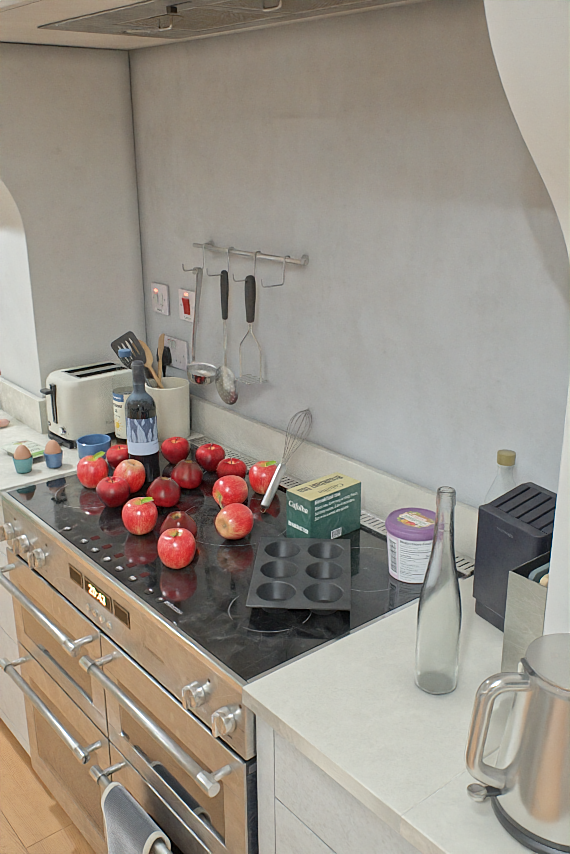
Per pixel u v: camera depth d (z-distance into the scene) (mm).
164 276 2442
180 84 2184
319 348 1968
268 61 1902
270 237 2025
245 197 2069
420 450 1780
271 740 1324
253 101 1971
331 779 1214
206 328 2326
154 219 2421
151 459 2081
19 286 2387
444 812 1067
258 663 1376
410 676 1332
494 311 1558
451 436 1704
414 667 1354
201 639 1443
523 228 1474
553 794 975
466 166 1541
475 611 1502
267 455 2188
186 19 1717
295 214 1937
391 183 1690
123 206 2442
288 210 1953
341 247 1841
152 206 2414
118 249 2465
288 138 1903
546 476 1544
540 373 1508
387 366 1805
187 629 1473
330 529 1780
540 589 1213
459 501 1723
